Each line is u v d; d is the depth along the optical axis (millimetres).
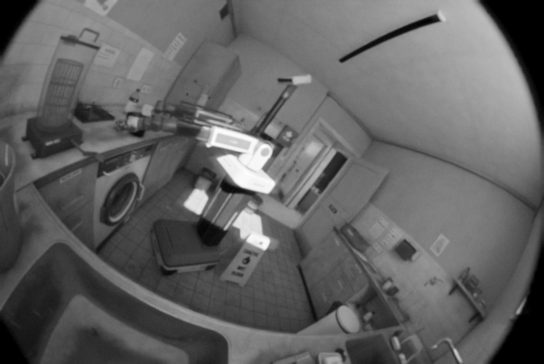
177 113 913
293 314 1536
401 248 1362
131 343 278
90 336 186
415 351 434
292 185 4879
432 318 636
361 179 2540
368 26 749
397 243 1549
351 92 2065
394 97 1375
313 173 4490
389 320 1051
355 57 1284
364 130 2782
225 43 2030
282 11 1174
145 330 327
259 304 1450
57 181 298
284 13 1198
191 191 2478
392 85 1229
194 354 348
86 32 265
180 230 1349
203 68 1637
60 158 306
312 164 4515
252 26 1785
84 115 538
